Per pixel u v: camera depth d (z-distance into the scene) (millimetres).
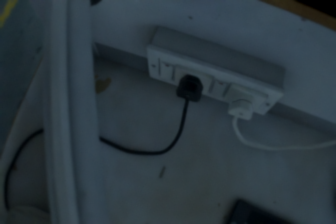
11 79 1378
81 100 85
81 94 86
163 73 406
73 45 89
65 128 77
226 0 290
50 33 87
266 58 361
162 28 375
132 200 461
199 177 475
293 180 476
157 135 495
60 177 71
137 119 503
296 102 437
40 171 469
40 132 486
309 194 468
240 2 285
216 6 305
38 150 481
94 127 87
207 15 324
